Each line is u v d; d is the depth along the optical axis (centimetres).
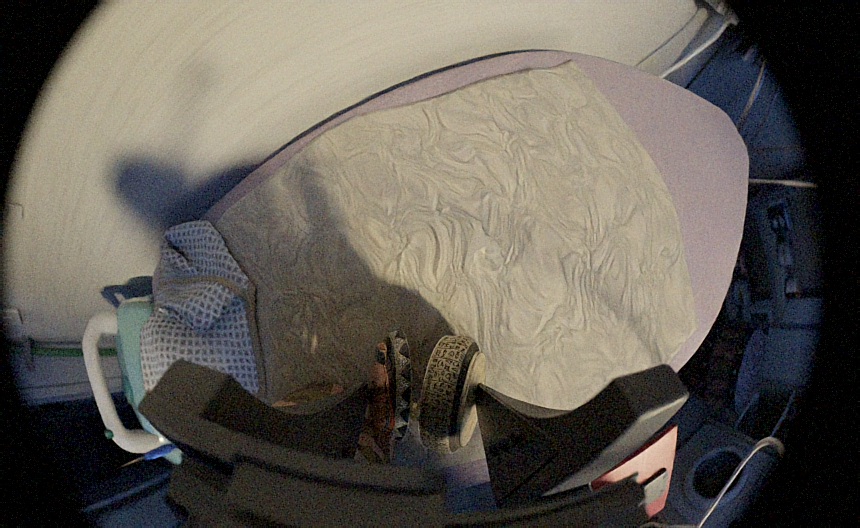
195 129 14.8
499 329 16.5
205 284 19.2
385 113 19.4
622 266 15.1
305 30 12.1
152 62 6.5
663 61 19.8
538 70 16.9
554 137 16.8
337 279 18.8
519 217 16.9
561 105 16.9
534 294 16.2
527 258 16.6
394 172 18.8
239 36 9.7
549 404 15.3
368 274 18.4
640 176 15.1
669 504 39.1
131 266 23.3
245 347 19.4
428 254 17.8
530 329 16.1
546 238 16.5
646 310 14.4
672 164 14.4
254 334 19.3
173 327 17.3
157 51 6.1
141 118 9.6
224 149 19.2
